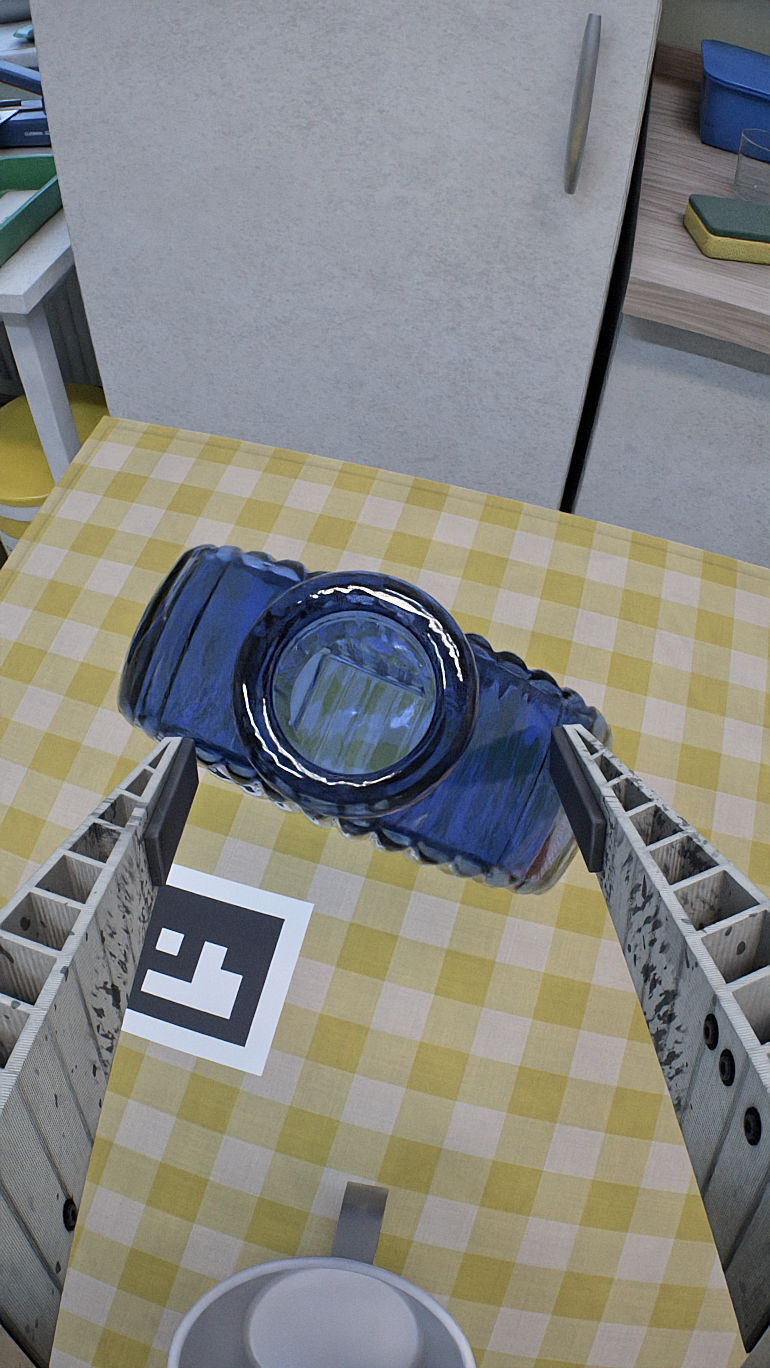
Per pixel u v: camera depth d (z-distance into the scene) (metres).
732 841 0.490
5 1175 0.060
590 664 0.552
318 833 0.488
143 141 0.644
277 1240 0.368
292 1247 0.366
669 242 0.687
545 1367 0.331
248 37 0.546
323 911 0.464
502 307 0.710
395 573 0.585
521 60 0.519
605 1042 0.428
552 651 0.556
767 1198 0.061
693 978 0.085
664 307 0.665
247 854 0.480
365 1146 0.397
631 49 0.488
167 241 0.732
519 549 0.599
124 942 0.106
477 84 0.545
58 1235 0.068
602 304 0.679
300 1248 0.366
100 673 0.538
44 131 0.965
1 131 0.970
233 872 0.474
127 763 0.506
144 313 0.811
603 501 0.906
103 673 0.538
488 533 0.606
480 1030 0.432
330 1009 0.436
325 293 0.745
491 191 0.620
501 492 0.891
